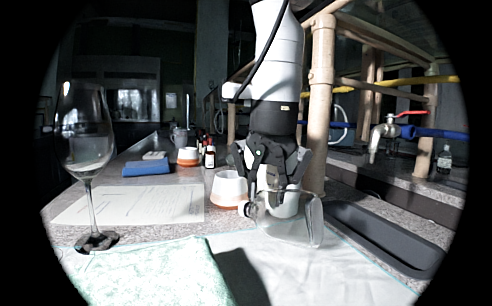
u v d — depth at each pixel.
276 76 0.249
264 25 0.243
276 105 0.259
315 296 0.201
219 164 0.798
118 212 0.362
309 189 0.498
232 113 1.333
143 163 0.674
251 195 0.330
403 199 0.654
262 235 0.320
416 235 0.306
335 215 0.451
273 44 0.242
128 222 0.331
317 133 0.471
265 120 0.267
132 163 0.660
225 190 0.394
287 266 0.250
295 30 0.239
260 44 0.254
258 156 0.303
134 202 0.412
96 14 4.068
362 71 0.633
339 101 4.069
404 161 1.008
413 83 0.493
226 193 0.393
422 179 0.664
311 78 0.462
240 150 0.312
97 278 0.164
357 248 0.287
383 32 0.503
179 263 0.201
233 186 0.395
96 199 0.408
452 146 2.102
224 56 3.600
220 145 1.340
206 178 0.610
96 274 0.167
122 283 0.168
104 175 0.582
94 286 0.155
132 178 0.573
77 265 0.205
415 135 0.372
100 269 0.188
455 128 2.050
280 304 0.192
